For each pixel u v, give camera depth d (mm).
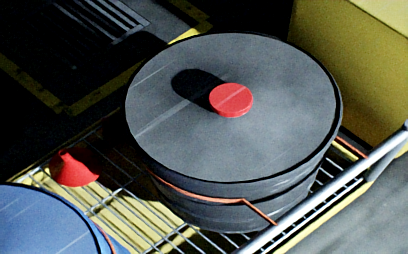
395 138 1346
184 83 1277
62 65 2113
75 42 2172
